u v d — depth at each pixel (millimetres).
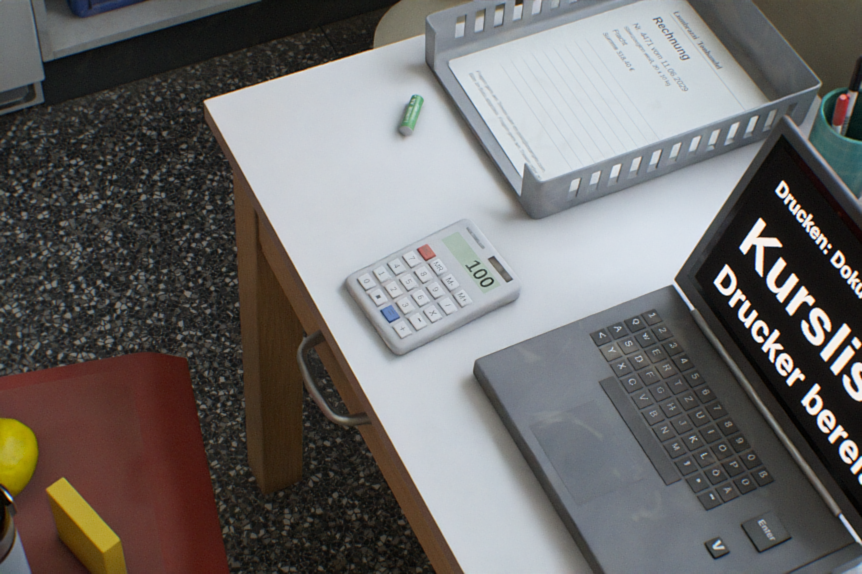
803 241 1346
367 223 1543
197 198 2496
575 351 1441
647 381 1425
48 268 2391
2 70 2395
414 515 1501
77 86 2581
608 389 1417
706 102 1672
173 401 1741
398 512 2185
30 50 2391
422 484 1372
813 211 1332
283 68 2683
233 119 1612
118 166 2523
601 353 1442
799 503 1362
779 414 1397
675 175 1613
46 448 1682
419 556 2147
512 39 1709
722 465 1378
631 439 1388
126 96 2616
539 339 1446
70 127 2565
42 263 2396
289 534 2151
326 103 1636
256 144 1594
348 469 2220
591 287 1517
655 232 1565
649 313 1472
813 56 1854
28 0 2315
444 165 1597
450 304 1469
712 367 1442
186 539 1633
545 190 1521
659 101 1668
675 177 1612
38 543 1614
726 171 1622
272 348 1901
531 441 1379
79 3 2444
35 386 1727
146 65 2619
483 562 1331
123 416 1712
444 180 1585
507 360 1429
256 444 2105
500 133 1622
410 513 1512
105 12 2495
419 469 1380
